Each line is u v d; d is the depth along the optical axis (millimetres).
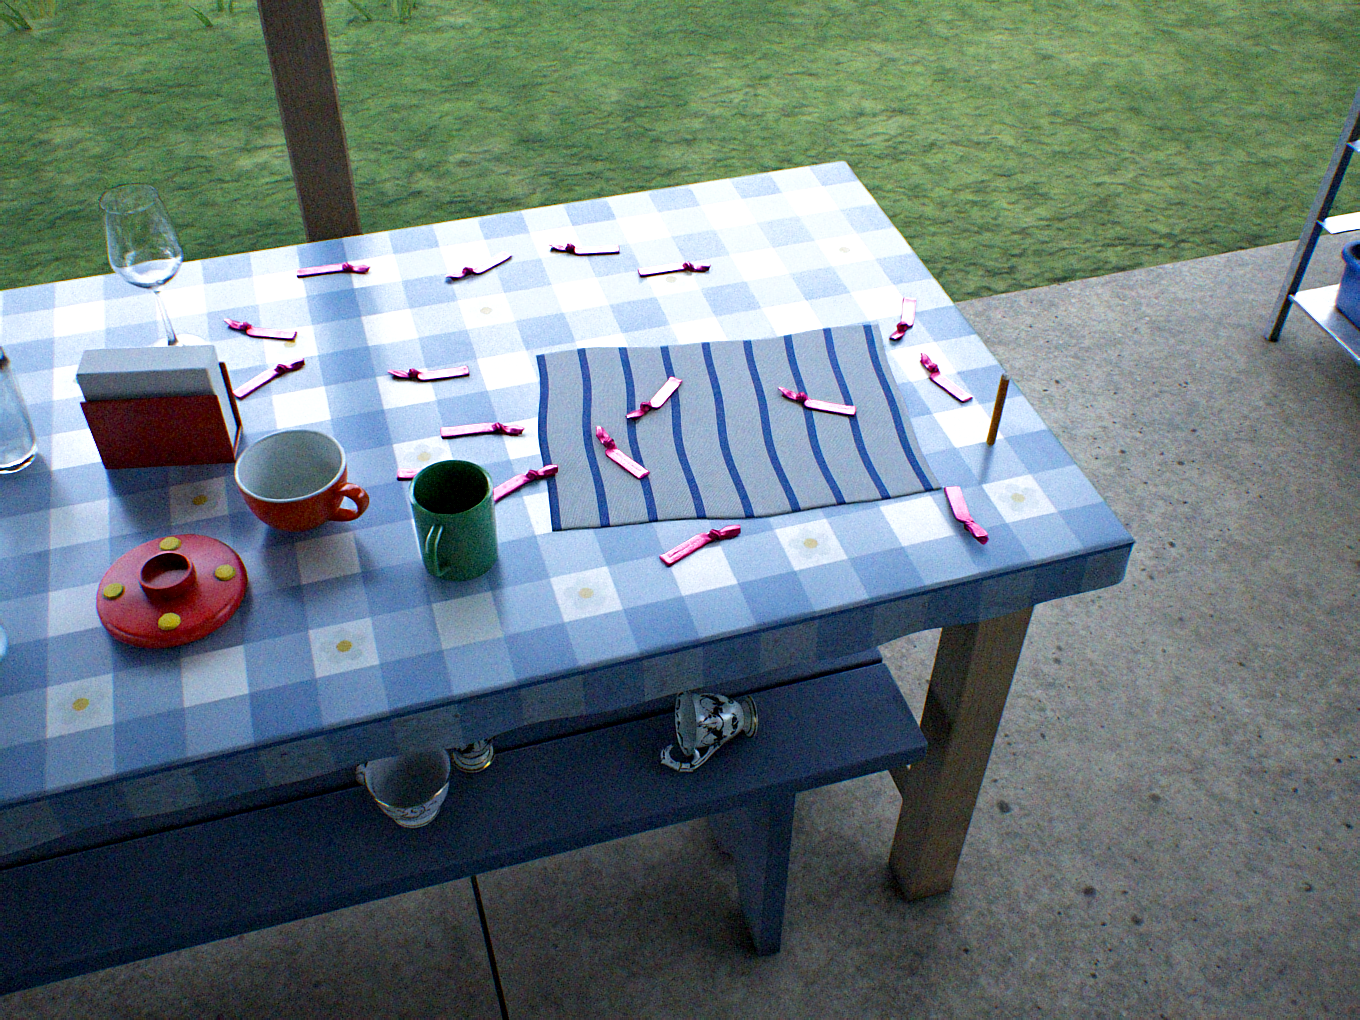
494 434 1528
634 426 1540
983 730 1686
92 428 1436
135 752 1217
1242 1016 1839
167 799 1232
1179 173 3447
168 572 1329
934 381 1604
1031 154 3503
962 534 1426
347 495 1360
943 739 1693
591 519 1432
